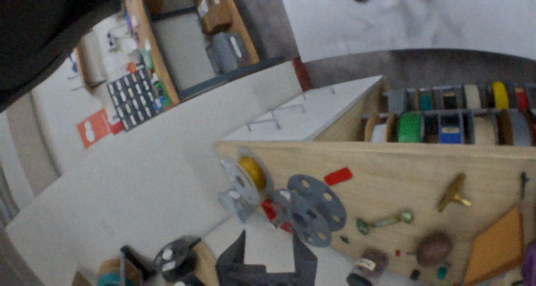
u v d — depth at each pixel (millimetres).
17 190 437
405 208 266
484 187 130
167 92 920
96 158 609
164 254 660
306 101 922
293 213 479
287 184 541
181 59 1513
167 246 738
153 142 760
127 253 631
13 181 418
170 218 802
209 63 1667
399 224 288
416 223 254
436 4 134
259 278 176
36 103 755
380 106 759
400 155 241
